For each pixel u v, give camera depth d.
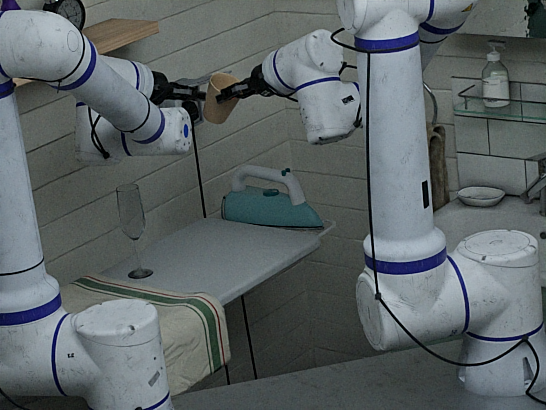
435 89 3.984
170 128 3.210
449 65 3.929
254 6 4.144
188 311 3.343
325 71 3.280
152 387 2.882
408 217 2.869
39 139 3.570
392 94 2.787
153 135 3.179
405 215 2.868
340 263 4.377
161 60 3.873
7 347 2.887
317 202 4.353
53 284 2.919
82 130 3.268
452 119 3.979
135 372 2.853
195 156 3.930
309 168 4.329
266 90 3.412
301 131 4.302
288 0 4.176
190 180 4.015
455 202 3.938
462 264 2.964
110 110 2.991
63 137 3.633
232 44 4.089
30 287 2.878
